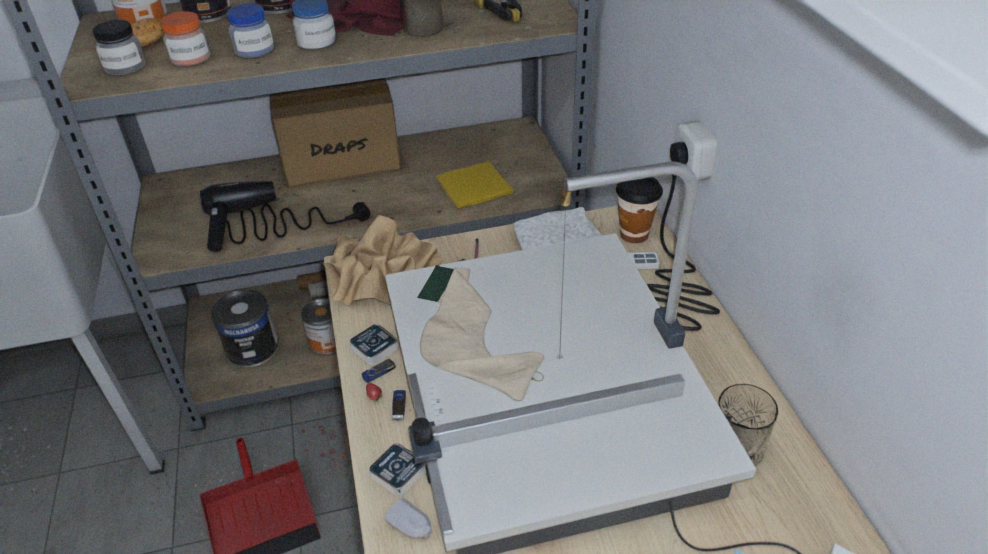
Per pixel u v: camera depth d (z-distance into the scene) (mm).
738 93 1209
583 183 968
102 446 2158
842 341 1059
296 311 2393
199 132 2130
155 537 1947
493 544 1013
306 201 2045
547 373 1145
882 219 936
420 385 1134
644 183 1466
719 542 1045
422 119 2268
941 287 861
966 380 849
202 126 2121
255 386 2173
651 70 1511
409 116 2252
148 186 2116
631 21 1562
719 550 1035
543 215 1538
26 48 1462
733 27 1188
